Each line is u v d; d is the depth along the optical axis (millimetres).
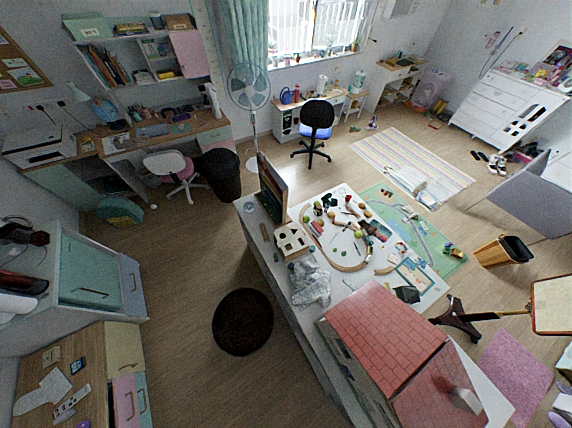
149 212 2304
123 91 1929
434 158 3068
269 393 1452
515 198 2032
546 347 1692
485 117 3139
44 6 1404
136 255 2005
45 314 982
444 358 571
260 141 3150
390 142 3262
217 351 1582
